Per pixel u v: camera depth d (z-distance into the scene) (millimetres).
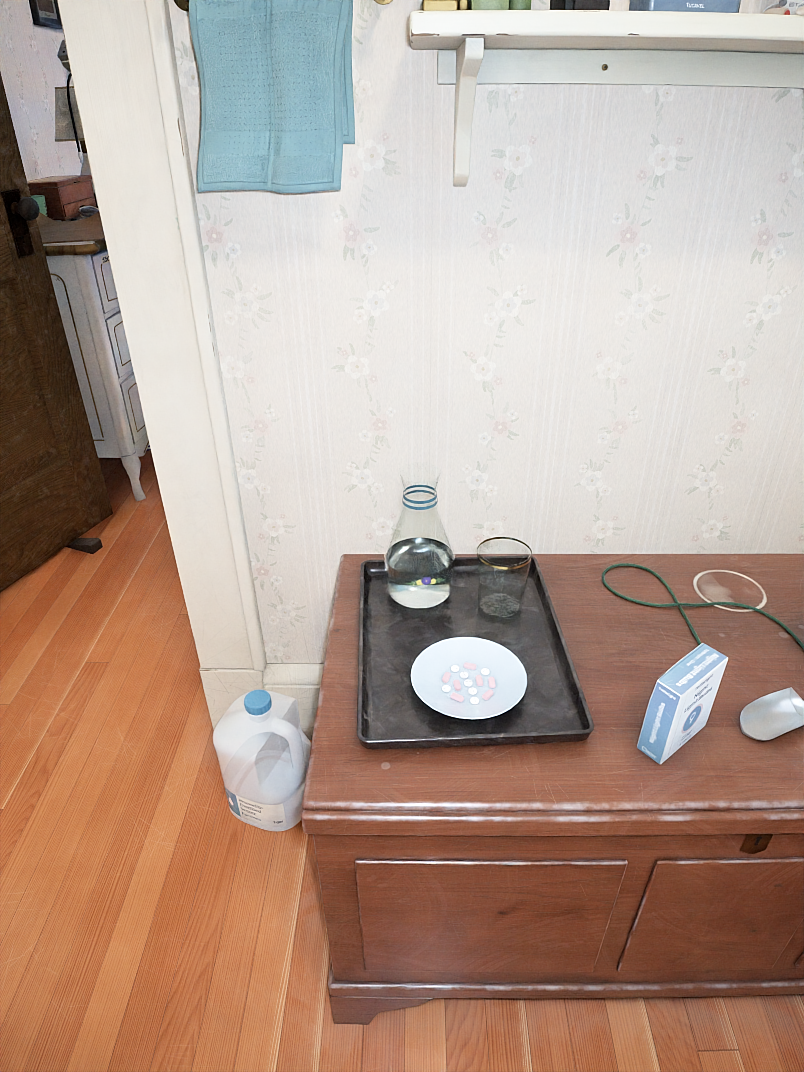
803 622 890
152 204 848
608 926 800
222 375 988
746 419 1008
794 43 623
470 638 841
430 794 682
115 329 1972
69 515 1949
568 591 954
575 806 669
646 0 611
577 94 790
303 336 955
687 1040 916
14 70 2140
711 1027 929
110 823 1219
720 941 809
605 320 934
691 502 1086
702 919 781
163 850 1175
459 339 953
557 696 783
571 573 989
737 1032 922
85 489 1986
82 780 1298
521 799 675
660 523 1109
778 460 1043
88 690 1498
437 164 835
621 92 787
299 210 867
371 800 677
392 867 730
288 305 932
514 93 791
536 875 734
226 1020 949
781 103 787
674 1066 890
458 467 1062
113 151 816
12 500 1759
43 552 1887
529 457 1050
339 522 1120
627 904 773
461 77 692
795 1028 922
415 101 798
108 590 1803
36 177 2297
